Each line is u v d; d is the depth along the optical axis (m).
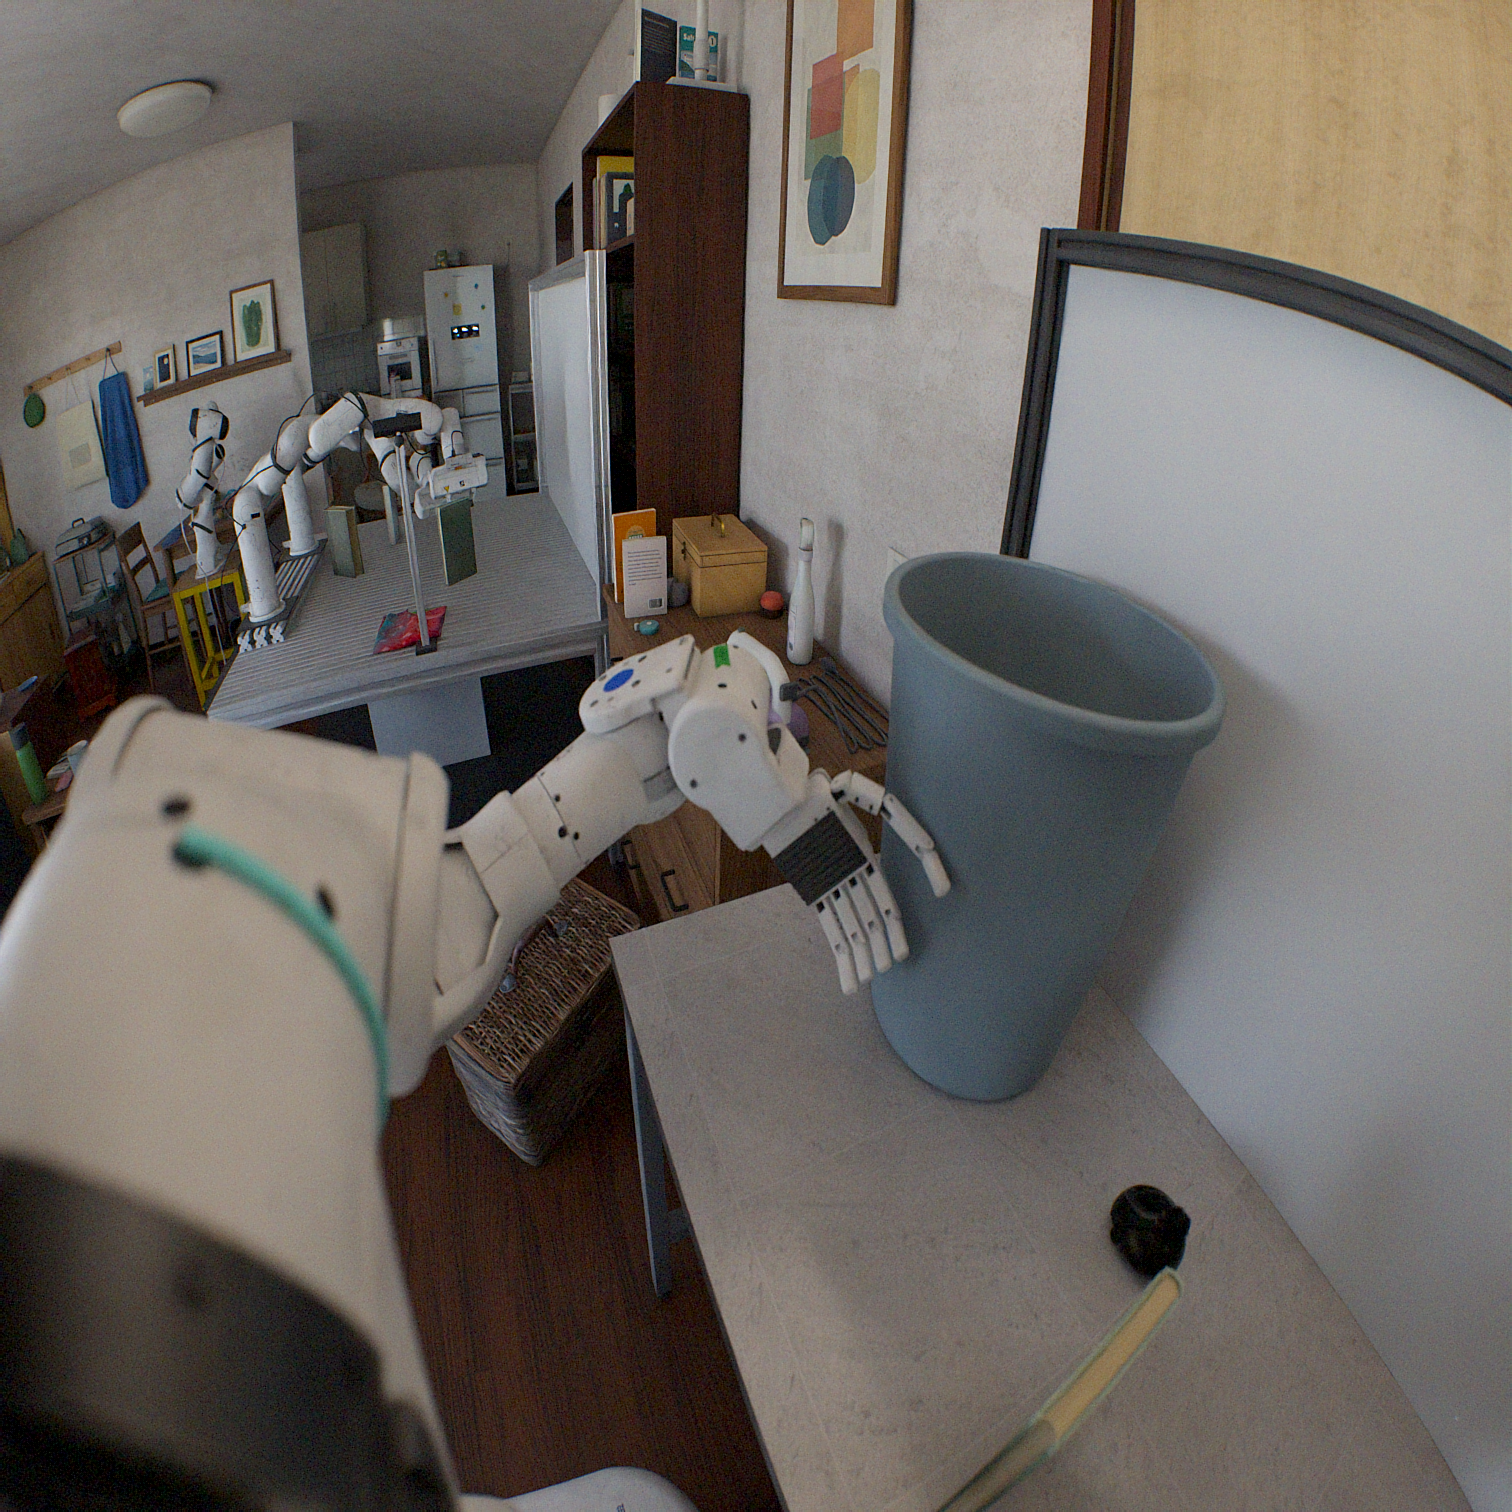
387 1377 0.100
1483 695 0.312
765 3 1.165
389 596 1.939
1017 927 0.528
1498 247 0.220
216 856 0.106
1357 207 0.343
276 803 0.137
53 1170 0.052
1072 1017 0.618
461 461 1.880
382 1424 0.082
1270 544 0.490
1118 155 0.572
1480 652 0.310
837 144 1.034
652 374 1.544
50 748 1.626
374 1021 0.137
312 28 1.708
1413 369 0.317
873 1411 0.454
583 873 2.157
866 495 1.210
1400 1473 0.304
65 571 2.942
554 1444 1.011
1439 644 0.346
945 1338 0.494
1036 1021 0.585
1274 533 0.484
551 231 4.482
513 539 2.354
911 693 0.537
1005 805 0.484
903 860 0.604
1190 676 0.534
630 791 0.543
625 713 0.518
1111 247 0.558
